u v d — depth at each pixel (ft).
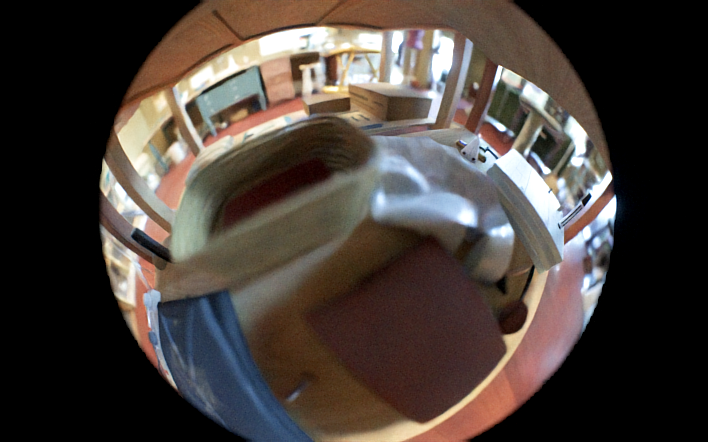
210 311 0.325
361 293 0.455
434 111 4.616
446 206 0.614
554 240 0.346
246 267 0.464
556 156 2.027
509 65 0.421
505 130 5.457
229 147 1.655
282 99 5.175
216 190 0.611
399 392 0.210
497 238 0.503
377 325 0.388
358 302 0.437
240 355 0.270
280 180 0.650
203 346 0.174
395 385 0.234
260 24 0.552
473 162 1.094
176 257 0.221
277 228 0.387
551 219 0.440
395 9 0.605
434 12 0.243
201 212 0.505
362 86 2.022
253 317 0.455
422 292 0.446
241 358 0.262
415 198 0.837
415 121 2.017
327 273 0.614
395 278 0.484
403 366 0.283
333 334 0.366
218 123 5.075
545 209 0.494
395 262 0.550
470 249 0.656
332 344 0.344
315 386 0.287
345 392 0.277
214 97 3.039
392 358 0.308
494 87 0.939
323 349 0.411
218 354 0.190
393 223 0.683
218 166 0.553
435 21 0.662
